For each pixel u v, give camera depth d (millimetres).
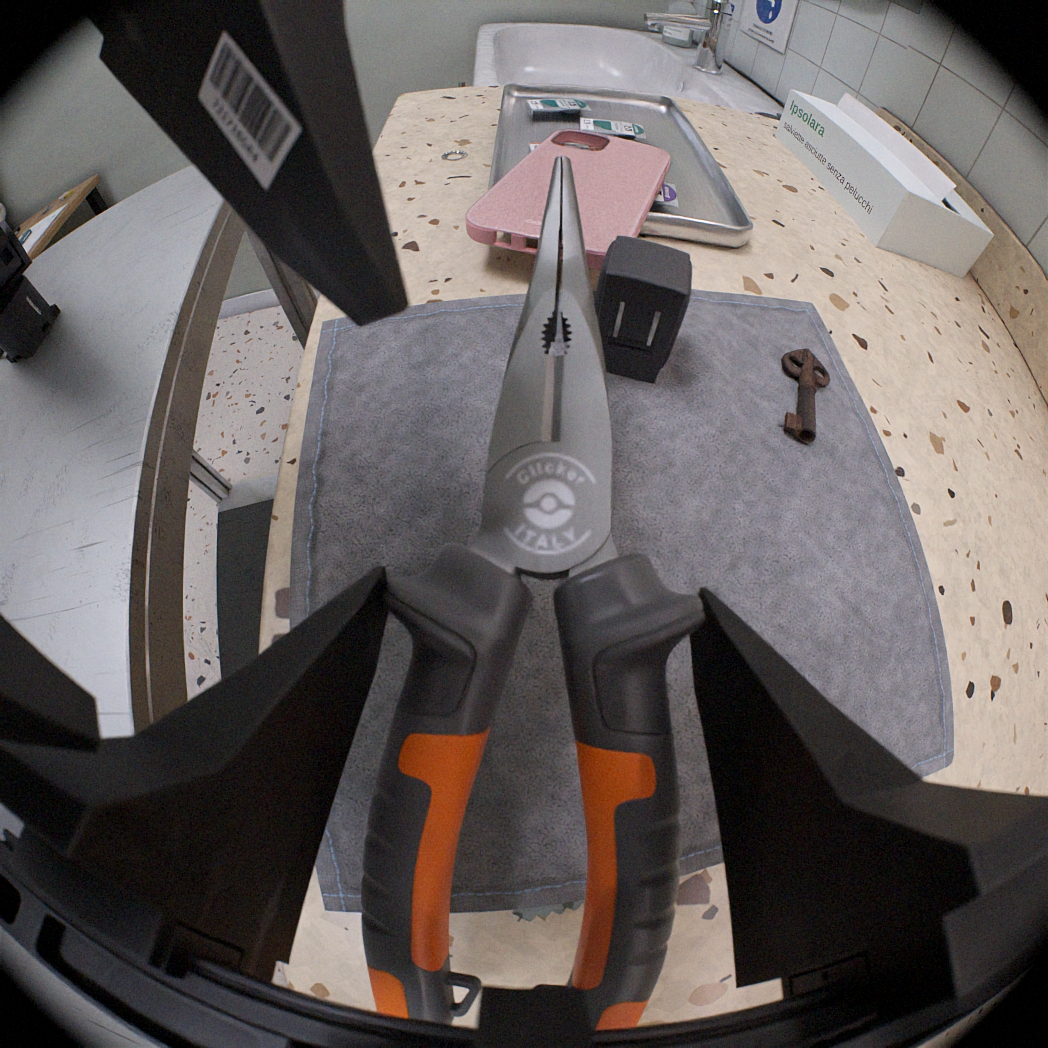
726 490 172
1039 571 160
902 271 240
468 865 128
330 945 116
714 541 165
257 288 1310
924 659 147
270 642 155
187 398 266
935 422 191
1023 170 143
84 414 222
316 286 54
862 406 189
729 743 77
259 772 55
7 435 222
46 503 200
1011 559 163
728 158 278
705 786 136
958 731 136
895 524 167
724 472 173
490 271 217
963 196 225
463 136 280
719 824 76
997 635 150
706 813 132
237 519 852
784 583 159
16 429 224
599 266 187
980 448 187
